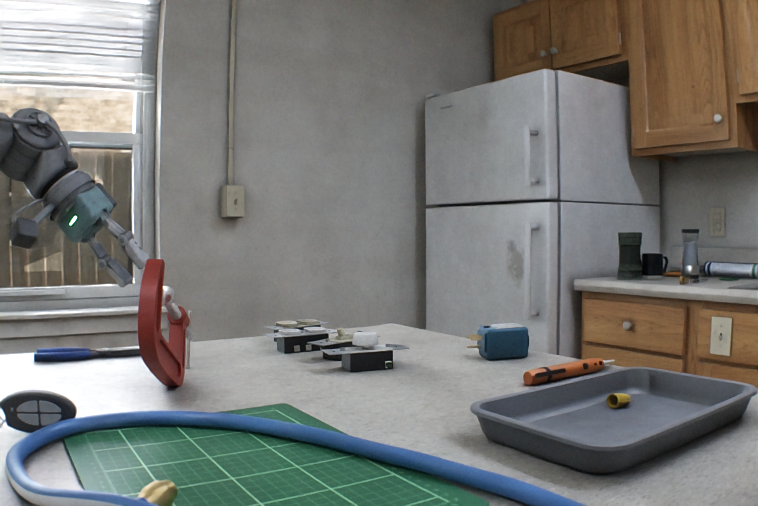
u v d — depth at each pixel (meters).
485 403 0.545
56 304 2.152
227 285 2.441
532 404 0.575
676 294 1.913
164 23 2.268
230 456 0.476
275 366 0.829
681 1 2.172
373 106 2.780
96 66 2.171
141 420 0.537
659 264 2.193
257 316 2.511
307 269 2.627
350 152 2.724
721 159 2.407
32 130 0.672
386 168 2.824
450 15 3.004
